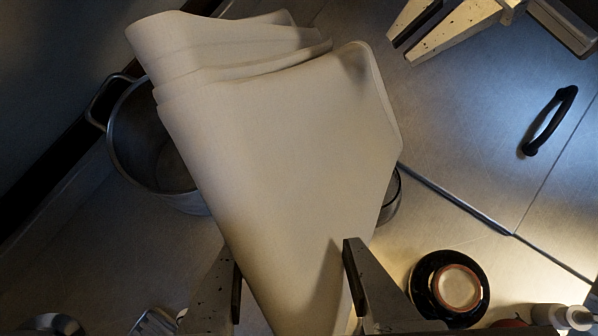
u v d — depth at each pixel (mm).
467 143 596
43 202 541
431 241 571
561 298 546
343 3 671
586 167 595
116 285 566
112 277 570
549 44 638
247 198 139
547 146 591
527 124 602
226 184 136
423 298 489
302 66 200
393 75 631
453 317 479
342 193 206
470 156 590
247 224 140
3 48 423
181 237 583
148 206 597
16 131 494
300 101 179
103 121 604
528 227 573
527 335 105
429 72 631
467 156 591
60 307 560
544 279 553
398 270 561
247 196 139
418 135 602
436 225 577
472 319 481
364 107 287
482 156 590
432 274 493
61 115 537
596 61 628
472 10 213
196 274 567
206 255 574
